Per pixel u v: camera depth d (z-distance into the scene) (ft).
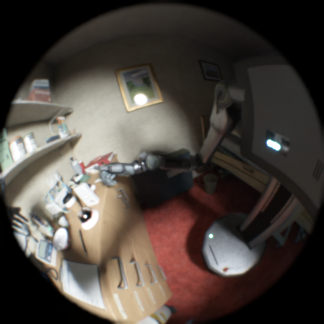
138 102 2.898
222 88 0.713
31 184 0.647
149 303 0.350
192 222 3.187
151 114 3.263
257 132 0.526
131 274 0.719
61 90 1.488
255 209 1.210
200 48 2.282
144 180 3.583
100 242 0.664
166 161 1.554
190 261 1.968
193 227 3.001
